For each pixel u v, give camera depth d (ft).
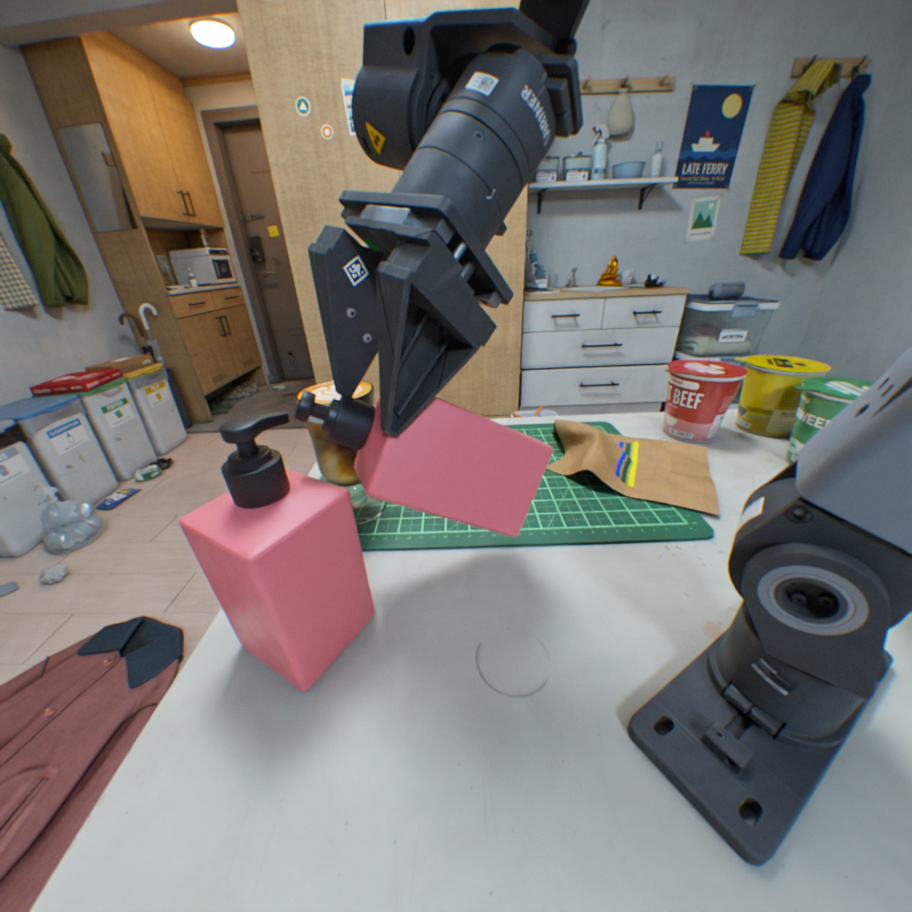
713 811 0.581
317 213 4.768
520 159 0.630
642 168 5.667
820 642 0.540
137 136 6.894
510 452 0.874
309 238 4.908
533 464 0.904
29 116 5.961
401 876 0.560
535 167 0.680
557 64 0.576
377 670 0.862
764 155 5.858
